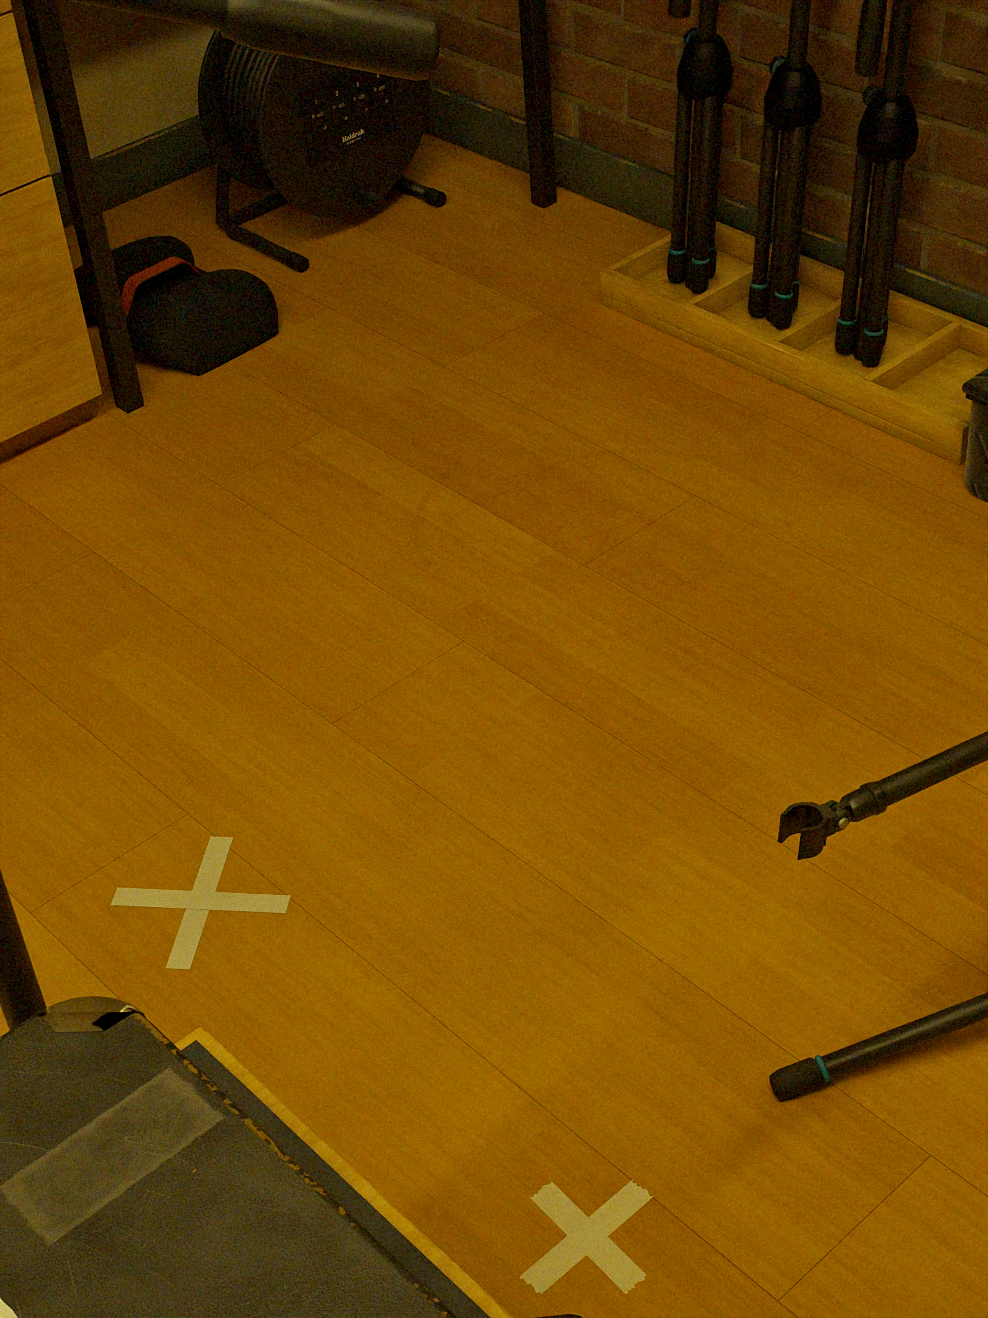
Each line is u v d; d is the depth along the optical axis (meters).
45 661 2.241
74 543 2.423
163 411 2.653
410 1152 1.670
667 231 2.952
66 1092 0.950
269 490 2.483
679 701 2.103
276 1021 1.795
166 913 1.913
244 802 2.030
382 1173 1.655
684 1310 1.533
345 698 2.149
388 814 1.999
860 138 2.404
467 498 2.435
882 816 1.944
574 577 2.291
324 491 2.471
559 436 2.530
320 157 2.891
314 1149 1.072
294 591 2.310
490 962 1.832
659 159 2.910
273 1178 0.901
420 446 2.537
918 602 2.205
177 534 2.421
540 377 2.649
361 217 3.066
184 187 3.200
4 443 2.578
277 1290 0.855
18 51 2.292
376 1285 0.853
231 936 1.883
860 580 2.245
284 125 2.823
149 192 3.195
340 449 2.545
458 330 2.765
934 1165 1.620
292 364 2.726
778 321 2.648
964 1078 1.687
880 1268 1.549
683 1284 1.551
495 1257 1.583
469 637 2.217
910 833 1.922
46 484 2.533
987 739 1.383
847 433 2.485
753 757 2.025
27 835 2.015
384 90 2.918
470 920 1.875
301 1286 0.856
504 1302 1.550
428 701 2.135
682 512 2.377
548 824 1.970
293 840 1.980
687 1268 1.562
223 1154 0.914
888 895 1.860
